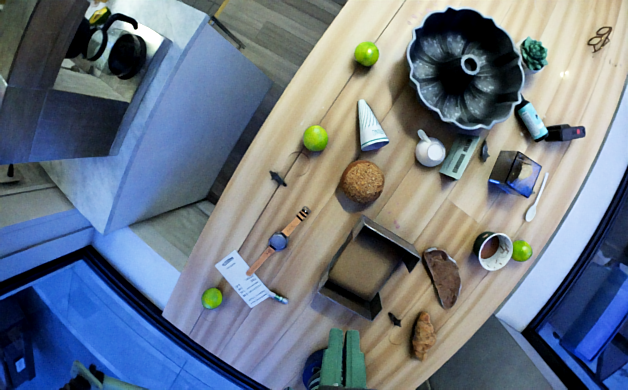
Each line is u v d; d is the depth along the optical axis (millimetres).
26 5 284
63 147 557
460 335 635
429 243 608
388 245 600
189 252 1223
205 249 670
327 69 575
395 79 562
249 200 637
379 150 590
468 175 575
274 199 630
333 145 598
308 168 612
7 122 356
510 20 503
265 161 619
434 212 596
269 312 678
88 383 260
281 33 1569
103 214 864
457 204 588
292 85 588
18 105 366
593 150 521
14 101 352
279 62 1600
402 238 613
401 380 674
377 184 544
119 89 722
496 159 562
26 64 337
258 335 694
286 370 705
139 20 741
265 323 685
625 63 460
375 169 545
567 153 534
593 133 514
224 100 1215
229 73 1097
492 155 562
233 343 709
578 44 482
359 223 577
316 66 576
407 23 539
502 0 497
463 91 527
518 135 547
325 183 613
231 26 1591
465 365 1043
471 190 579
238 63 1107
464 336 634
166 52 733
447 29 505
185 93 909
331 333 214
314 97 587
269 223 640
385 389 684
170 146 1030
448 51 529
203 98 1042
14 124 377
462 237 597
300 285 656
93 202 863
